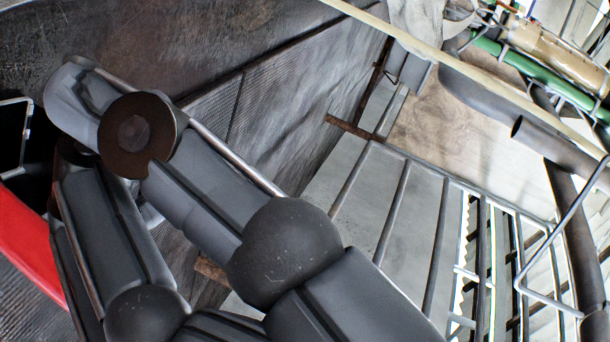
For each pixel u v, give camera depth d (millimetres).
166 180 62
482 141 2109
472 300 3413
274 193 68
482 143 2113
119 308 56
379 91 5113
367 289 58
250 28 913
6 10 329
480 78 663
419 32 835
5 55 342
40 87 418
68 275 80
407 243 2882
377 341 53
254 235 60
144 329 54
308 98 1732
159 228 892
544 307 2457
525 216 2144
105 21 476
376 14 2428
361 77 3151
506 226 3784
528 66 958
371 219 2986
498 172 2145
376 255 1545
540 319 2437
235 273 61
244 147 1220
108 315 56
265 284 59
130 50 556
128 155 63
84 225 68
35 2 363
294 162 2111
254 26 928
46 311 565
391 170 3635
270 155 1566
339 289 57
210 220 61
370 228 2899
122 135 63
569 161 667
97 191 72
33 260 192
